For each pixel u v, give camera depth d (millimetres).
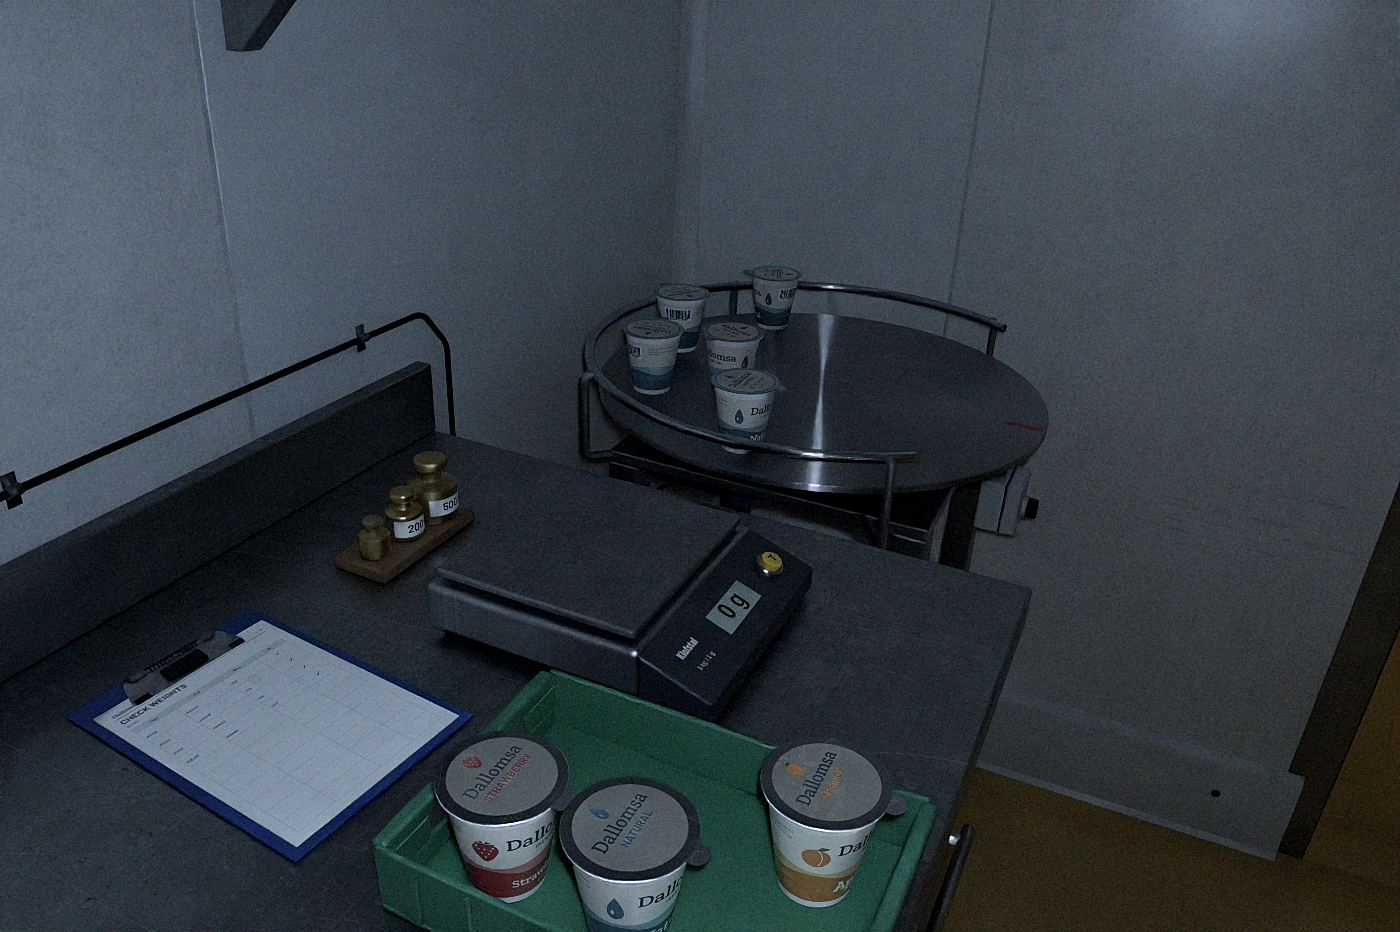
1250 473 1560
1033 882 1707
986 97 1513
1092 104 1456
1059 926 1629
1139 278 1521
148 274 880
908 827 650
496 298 1356
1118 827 1823
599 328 1379
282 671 789
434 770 709
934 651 855
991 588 943
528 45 1291
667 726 704
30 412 810
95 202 820
